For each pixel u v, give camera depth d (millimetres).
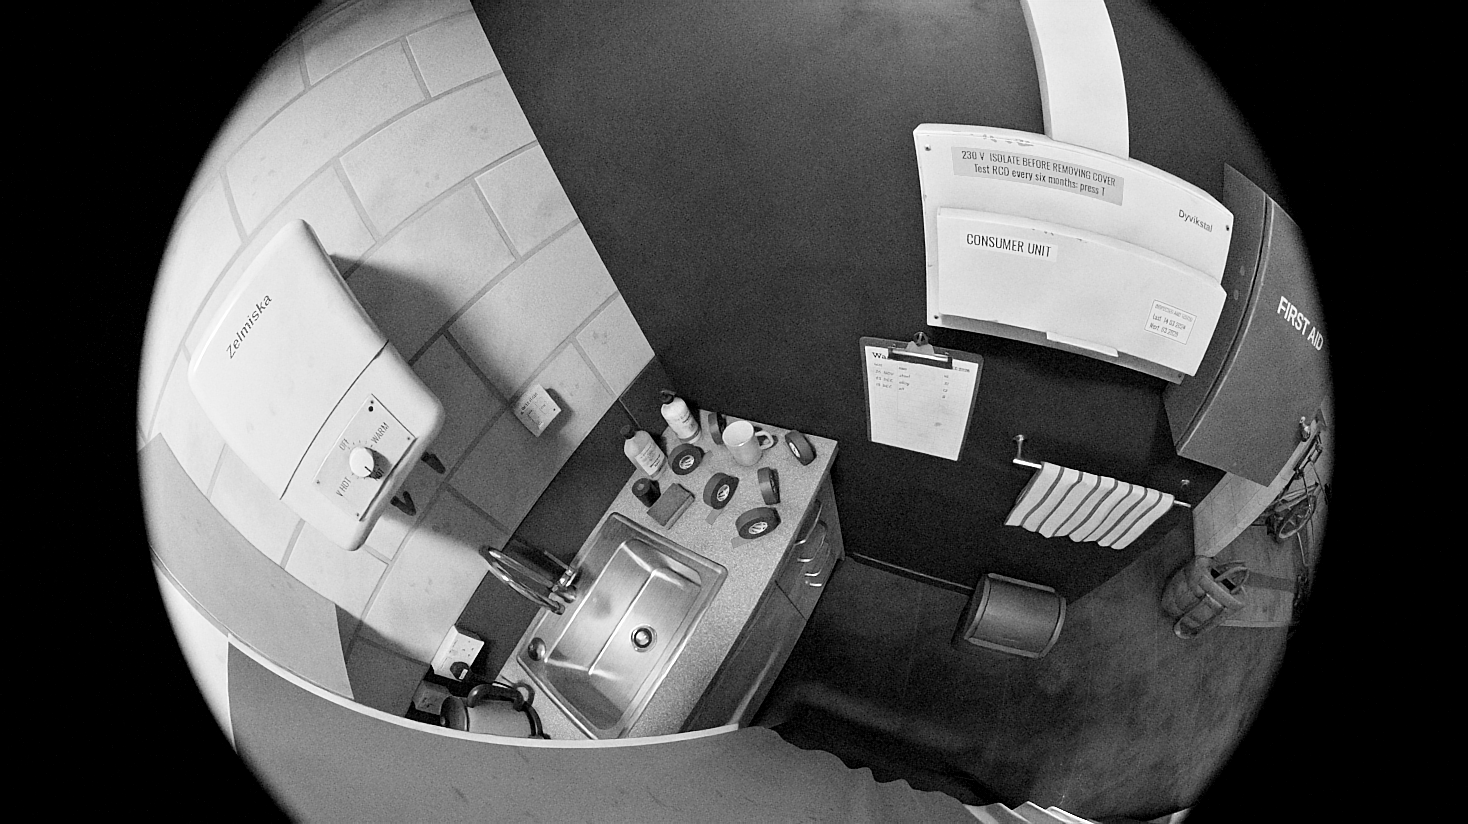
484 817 82
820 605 1503
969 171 277
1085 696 754
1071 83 137
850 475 1050
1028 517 669
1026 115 227
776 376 871
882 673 1219
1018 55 168
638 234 709
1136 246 195
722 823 209
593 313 860
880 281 542
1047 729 755
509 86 461
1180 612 622
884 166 390
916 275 498
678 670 676
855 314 620
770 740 572
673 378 1119
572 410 872
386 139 311
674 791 236
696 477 1008
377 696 421
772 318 731
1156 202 147
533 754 185
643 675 834
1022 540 841
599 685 836
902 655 1240
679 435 1067
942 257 343
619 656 886
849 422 866
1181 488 380
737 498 925
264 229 163
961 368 573
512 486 764
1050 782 569
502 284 644
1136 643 749
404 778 66
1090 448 509
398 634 509
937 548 1130
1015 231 270
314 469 248
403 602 531
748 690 984
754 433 928
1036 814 239
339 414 276
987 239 295
